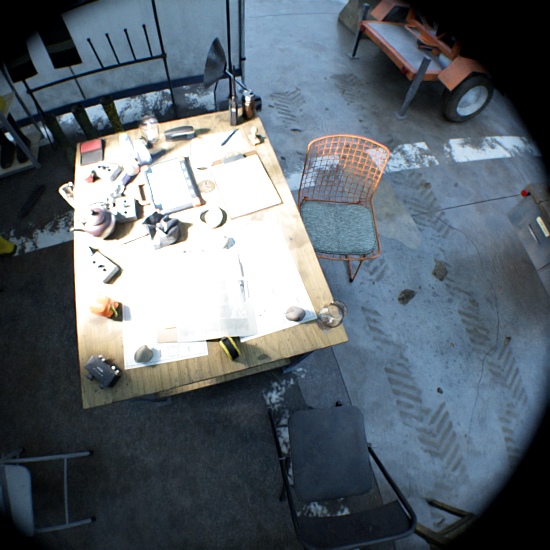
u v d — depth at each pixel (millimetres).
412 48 2426
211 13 2076
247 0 3658
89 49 2068
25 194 2294
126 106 2689
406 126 2578
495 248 2076
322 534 896
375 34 2510
